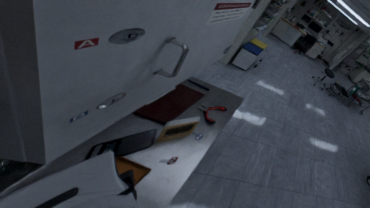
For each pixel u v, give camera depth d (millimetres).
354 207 1391
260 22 1796
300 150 1507
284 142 1461
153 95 323
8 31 105
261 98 1729
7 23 102
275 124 1564
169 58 276
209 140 521
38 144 177
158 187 373
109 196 133
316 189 1295
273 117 1620
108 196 133
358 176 1735
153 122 464
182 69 356
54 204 118
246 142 1231
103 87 193
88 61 153
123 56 186
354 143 2212
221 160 1029
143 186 360
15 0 95
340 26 4221
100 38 147
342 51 4509
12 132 161
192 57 357
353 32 4358
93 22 133
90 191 132
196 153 471
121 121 422
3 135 163
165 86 342
